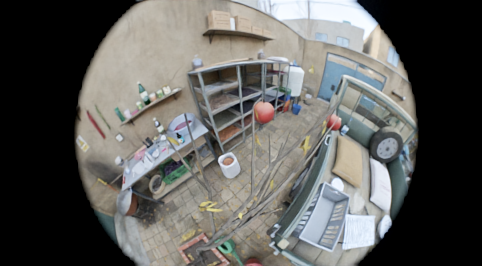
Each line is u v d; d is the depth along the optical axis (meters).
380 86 1.207
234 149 1.992
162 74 0.837
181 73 1.023
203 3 0.502
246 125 1.931
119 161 0.557
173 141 0.202
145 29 0.319
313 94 3.976
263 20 1.226
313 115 2.817
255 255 0.626
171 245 0.570
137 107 0.760
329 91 3.302
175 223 0.875
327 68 2.795
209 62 1.216
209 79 1.385
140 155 0.756
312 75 3.483
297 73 2.241
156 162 0.809
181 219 0.948
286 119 2.672
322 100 3.834
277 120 2.654
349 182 0.599
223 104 1.337
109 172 0.510
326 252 0.220
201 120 1.673
